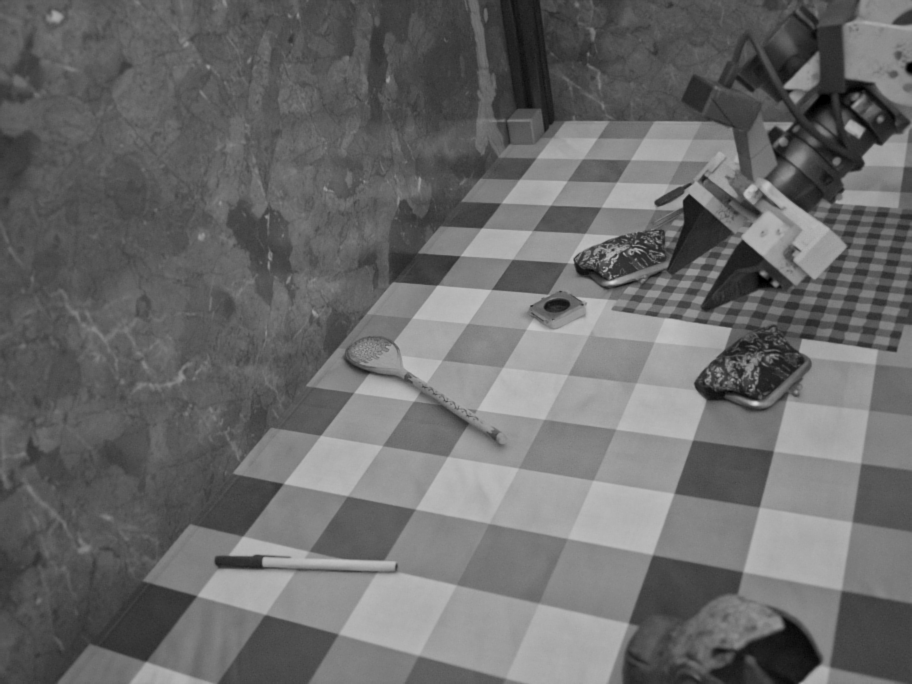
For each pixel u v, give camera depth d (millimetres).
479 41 1211
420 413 870
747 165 738
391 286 1065
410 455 825
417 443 836
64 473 674
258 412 872
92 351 687
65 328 663
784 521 691
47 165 635
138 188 712
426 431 847
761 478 730
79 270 669
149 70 709
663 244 1024
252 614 708
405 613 684
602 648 631
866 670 583
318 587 719
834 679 582
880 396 781
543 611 664
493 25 1244
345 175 964
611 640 634
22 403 636
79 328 674
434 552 727
